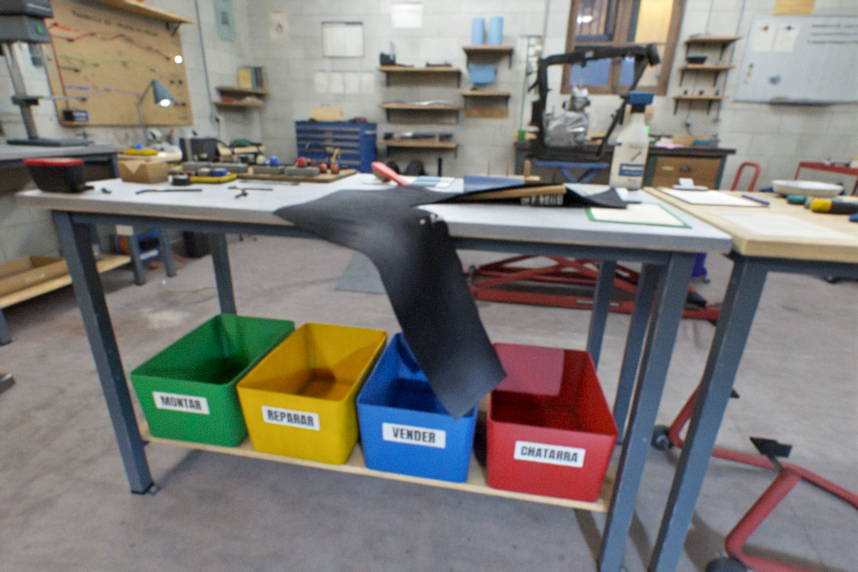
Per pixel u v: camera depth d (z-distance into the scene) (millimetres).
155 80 3332
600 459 966
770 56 3787
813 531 1175
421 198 956
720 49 3844
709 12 3755
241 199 909
